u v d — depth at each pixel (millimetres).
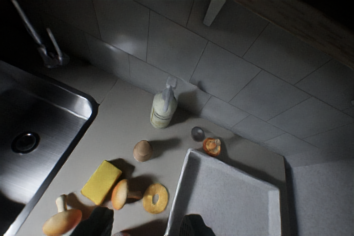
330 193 518
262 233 457
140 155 418
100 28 396
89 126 448
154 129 505
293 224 594
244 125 534
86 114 584
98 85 515
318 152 530
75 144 416
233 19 278
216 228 426
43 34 492
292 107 399
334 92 328
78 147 416
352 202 458
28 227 322
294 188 644
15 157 492
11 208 439
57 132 560
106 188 366
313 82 325
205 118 580
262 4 111
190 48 356
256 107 443
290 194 651
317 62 291
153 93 559
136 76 510
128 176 421
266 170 566
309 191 584
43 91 539
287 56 300
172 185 445
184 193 441
